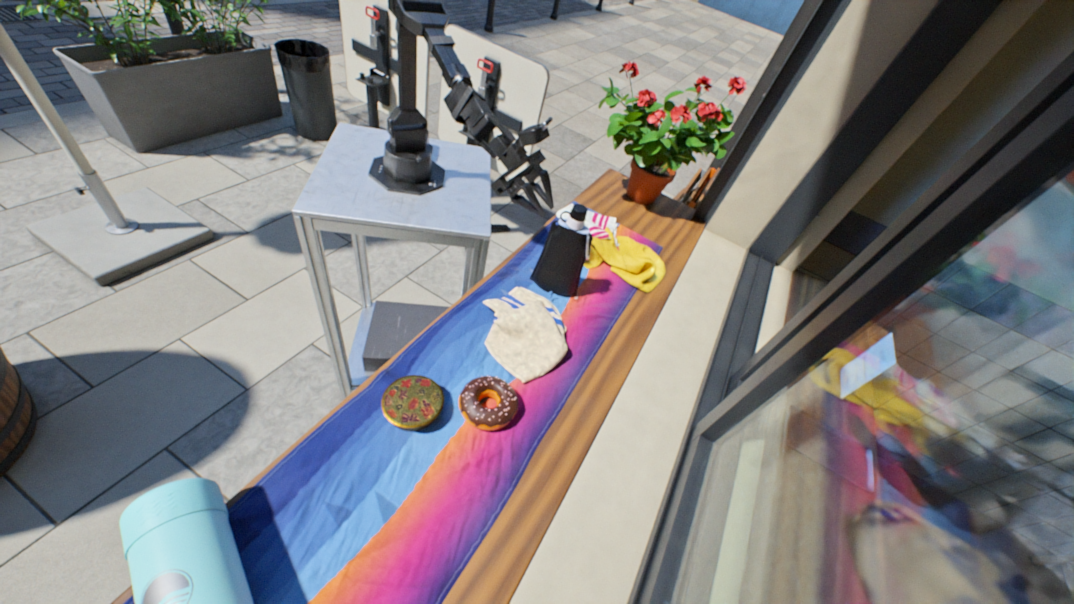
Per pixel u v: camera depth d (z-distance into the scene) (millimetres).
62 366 1559
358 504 593
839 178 1063
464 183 1226
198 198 2296
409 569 556
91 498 1318
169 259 1986
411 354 779
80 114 2540
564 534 630
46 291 1740
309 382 1737
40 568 1187
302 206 1000
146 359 1647
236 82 2661
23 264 1797
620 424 782
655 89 5537
